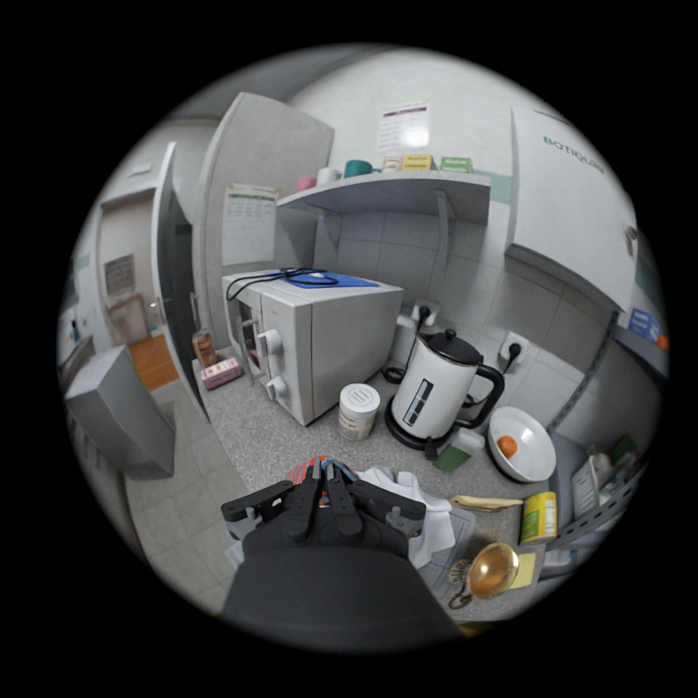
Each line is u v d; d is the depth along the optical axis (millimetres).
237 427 300
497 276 377
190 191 630
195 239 415
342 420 321
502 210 290
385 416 392
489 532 152
